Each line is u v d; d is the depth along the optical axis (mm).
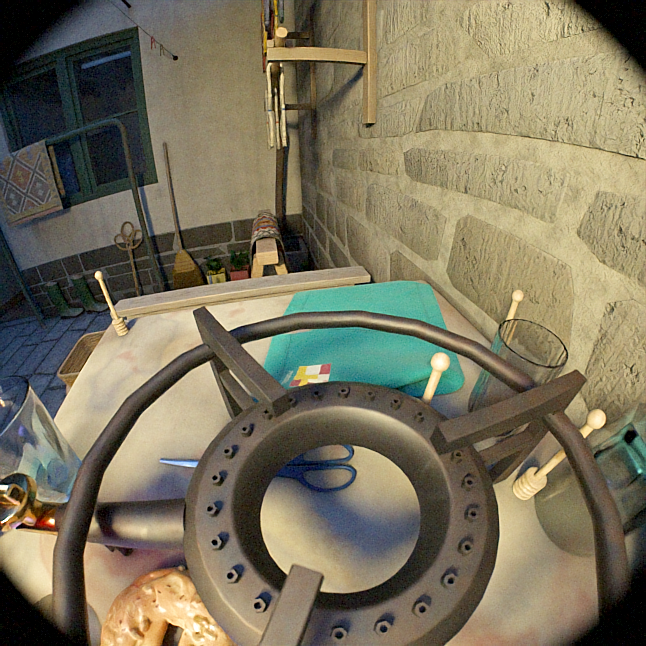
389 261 657
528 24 149
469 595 70
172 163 1640
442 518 101
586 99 136
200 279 2025
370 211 715
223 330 157
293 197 2011
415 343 343
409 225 522
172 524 98
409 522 170
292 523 174
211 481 111
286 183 1936
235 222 2016
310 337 357
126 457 208
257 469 129
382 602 72
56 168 1231
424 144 407
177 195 1783
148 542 94
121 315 600
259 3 1112
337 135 873
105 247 1824
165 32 1086
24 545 117
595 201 163
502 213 285
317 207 1448
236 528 98
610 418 168
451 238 401
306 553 155
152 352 338
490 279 329
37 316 1703
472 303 378
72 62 1018
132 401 139
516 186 250
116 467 197
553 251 224
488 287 335
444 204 399
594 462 93
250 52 1317
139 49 1118
